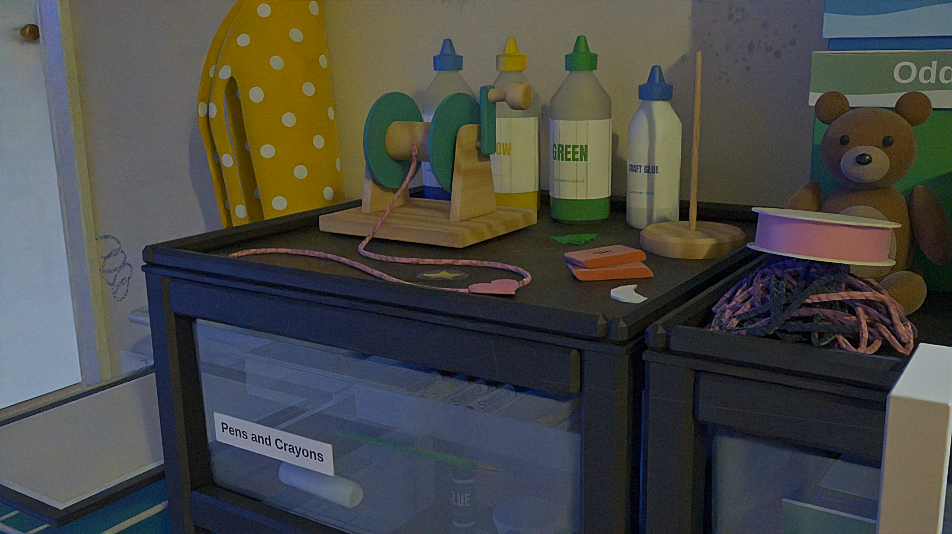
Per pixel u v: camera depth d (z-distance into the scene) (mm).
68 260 1471
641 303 529
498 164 878
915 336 502
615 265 652
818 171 623
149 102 1315
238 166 1160
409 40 1049
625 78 916
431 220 783
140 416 1007
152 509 823
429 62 1040
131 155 1360
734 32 849
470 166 777
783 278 494
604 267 646
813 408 449
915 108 547
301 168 1066
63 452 920
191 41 1243
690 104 885
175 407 729
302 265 705
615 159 939
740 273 593
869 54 589
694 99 710
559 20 942
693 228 731
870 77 592
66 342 2693
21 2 2472
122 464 890
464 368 562
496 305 541
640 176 805
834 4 600
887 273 557
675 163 803
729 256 641
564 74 951
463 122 789
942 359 413
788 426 458
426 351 576
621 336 500
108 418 1003
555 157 841
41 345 2629
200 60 1241
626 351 502
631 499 532
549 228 829
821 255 465
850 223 457
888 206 553
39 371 2633
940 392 376
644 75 904
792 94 832
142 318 1164
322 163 1081
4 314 2525
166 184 1330
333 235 816
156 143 1324
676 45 881
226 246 774
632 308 519
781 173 851
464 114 789
